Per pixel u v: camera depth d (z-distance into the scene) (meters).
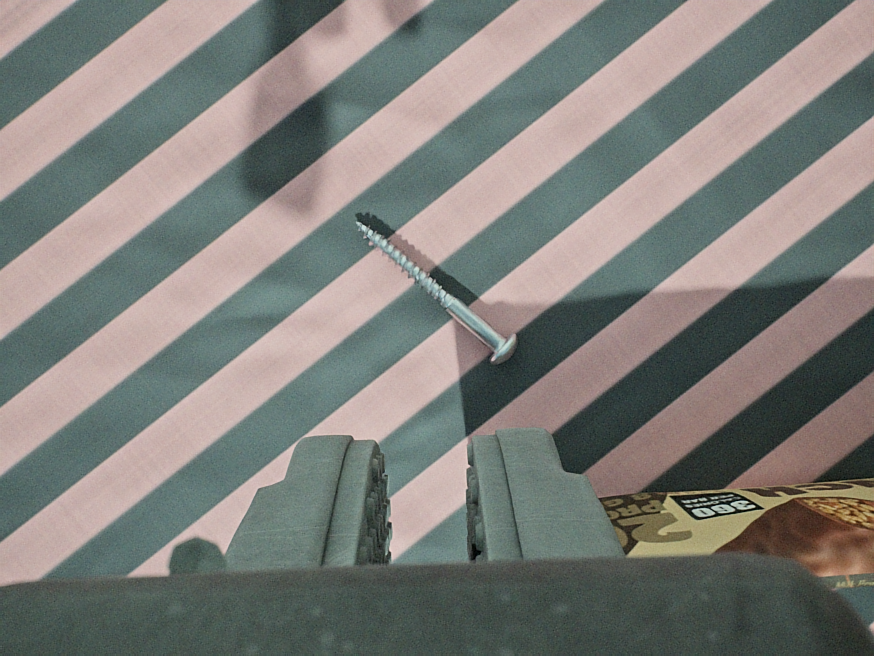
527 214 0.220
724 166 0.222
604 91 0.219
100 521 0.218
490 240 0.220
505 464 0.081
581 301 0.222
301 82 0.216
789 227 0.223
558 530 0.068
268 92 0.215
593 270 0.221
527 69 0.218
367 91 0.217
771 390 0.225
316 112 0.216
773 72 0.221
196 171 0.216
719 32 0.220
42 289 0.215
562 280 0.221
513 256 0.220
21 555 0.218
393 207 0.218
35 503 0.218
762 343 0.224
